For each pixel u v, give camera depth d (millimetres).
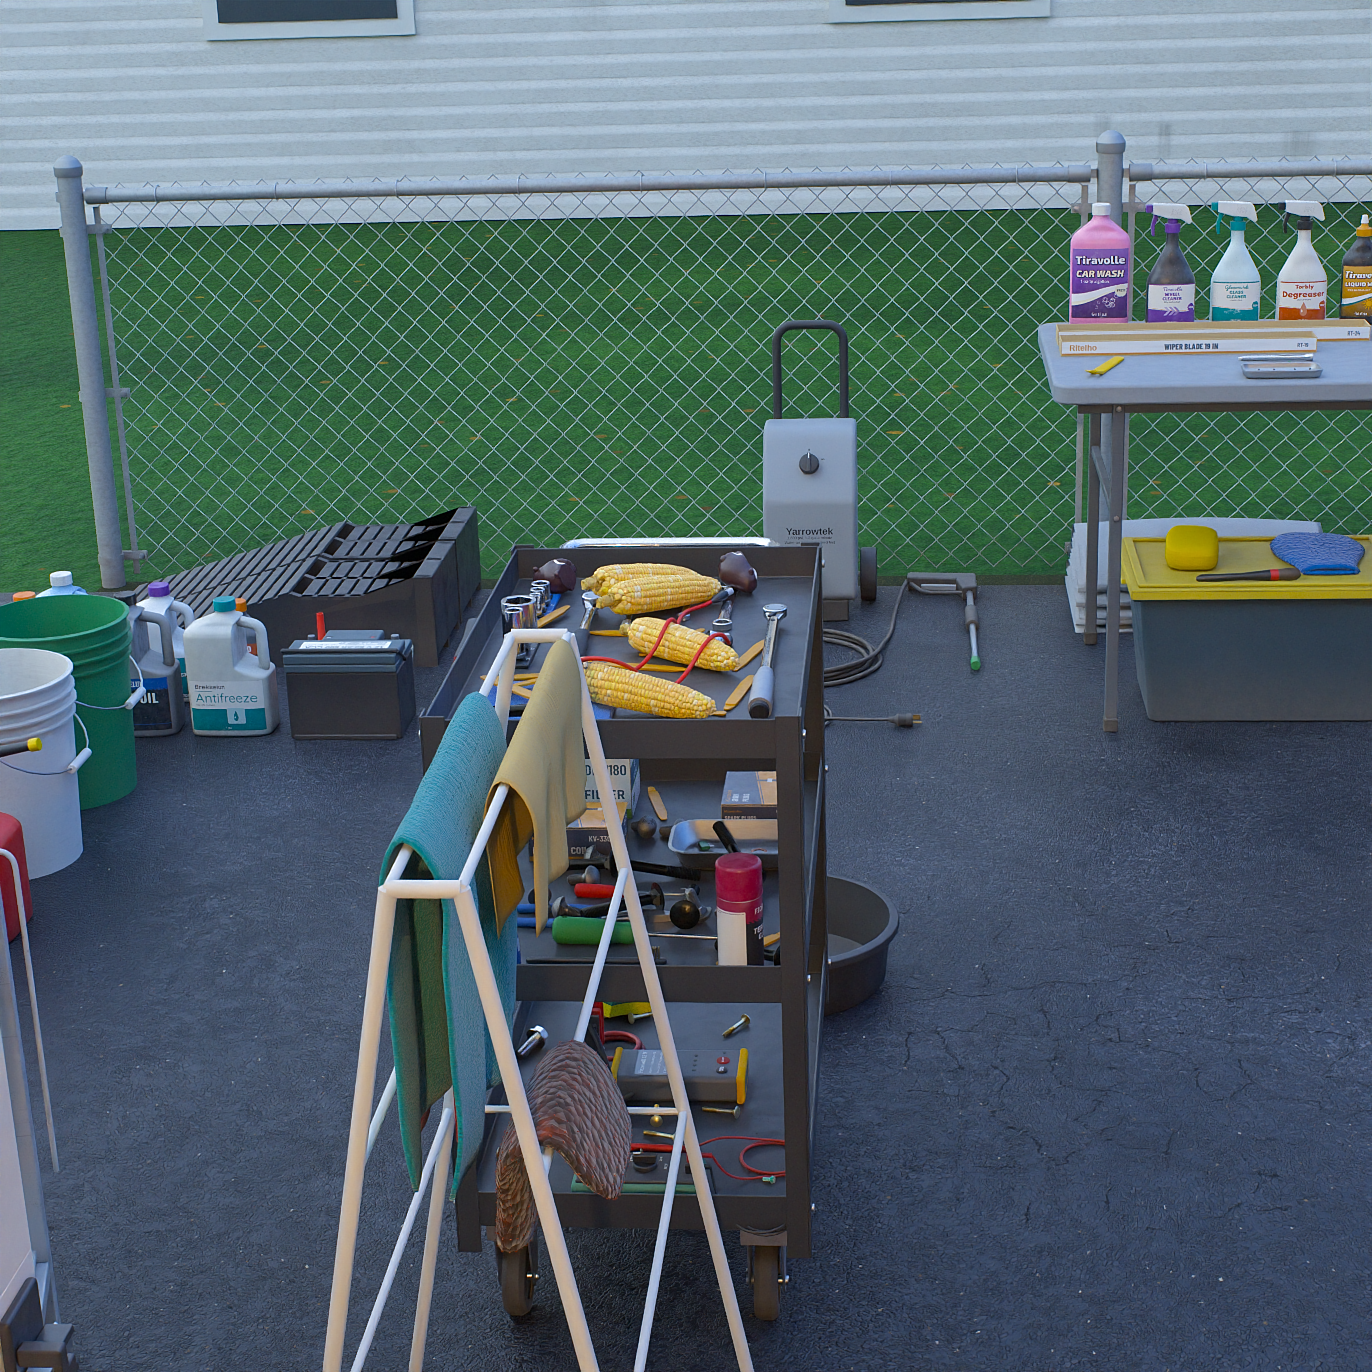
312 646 5164
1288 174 5731
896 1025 3846
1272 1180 3371
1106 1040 3775
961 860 4453
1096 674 5403
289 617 5599
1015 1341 3032
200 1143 3566
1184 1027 3807
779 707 2932
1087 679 5374
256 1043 3860
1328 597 4932
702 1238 3279
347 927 4265
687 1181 3030
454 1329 3097
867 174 5813
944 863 4443
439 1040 2293
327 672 5118
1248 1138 3480
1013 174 5781
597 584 3272
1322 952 4042
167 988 4059
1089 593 5563
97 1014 3976
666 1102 3289
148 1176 3482
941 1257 3216
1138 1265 3183
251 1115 3641
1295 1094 3596
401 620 5579
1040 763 4901
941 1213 3319
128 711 4878
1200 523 5778
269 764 5042
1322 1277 3143
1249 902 4239
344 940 4215
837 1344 3039
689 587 3296
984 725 5120
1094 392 4797
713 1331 3074
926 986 3972
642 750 2788
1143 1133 3503
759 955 2897
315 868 4517
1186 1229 3261
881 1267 3199
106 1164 3518
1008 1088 3642
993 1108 3586
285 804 4827
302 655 5112
